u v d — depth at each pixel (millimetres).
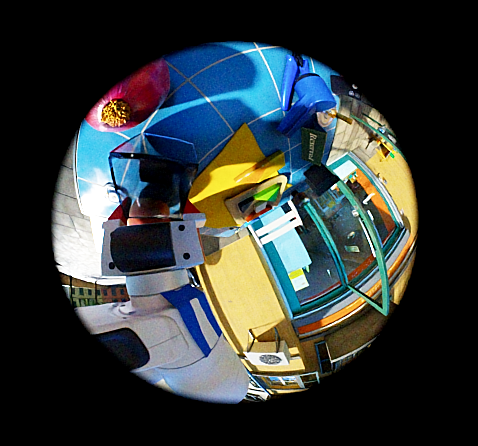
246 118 83
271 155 152
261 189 229
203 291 69
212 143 106
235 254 1556
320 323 661
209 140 100
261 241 838
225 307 1392
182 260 67
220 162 140
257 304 1164
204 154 118
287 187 288
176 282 56
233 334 1133
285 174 225
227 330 1216
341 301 627
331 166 1270
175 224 78
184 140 86
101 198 63
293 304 1197
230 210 262
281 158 152
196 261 72
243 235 1529
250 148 131
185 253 69
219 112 68
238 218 315
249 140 116
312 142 113
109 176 55
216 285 1594
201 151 111
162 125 55
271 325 932
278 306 1008
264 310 1081
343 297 665
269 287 1166
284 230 770
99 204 65
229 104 60
